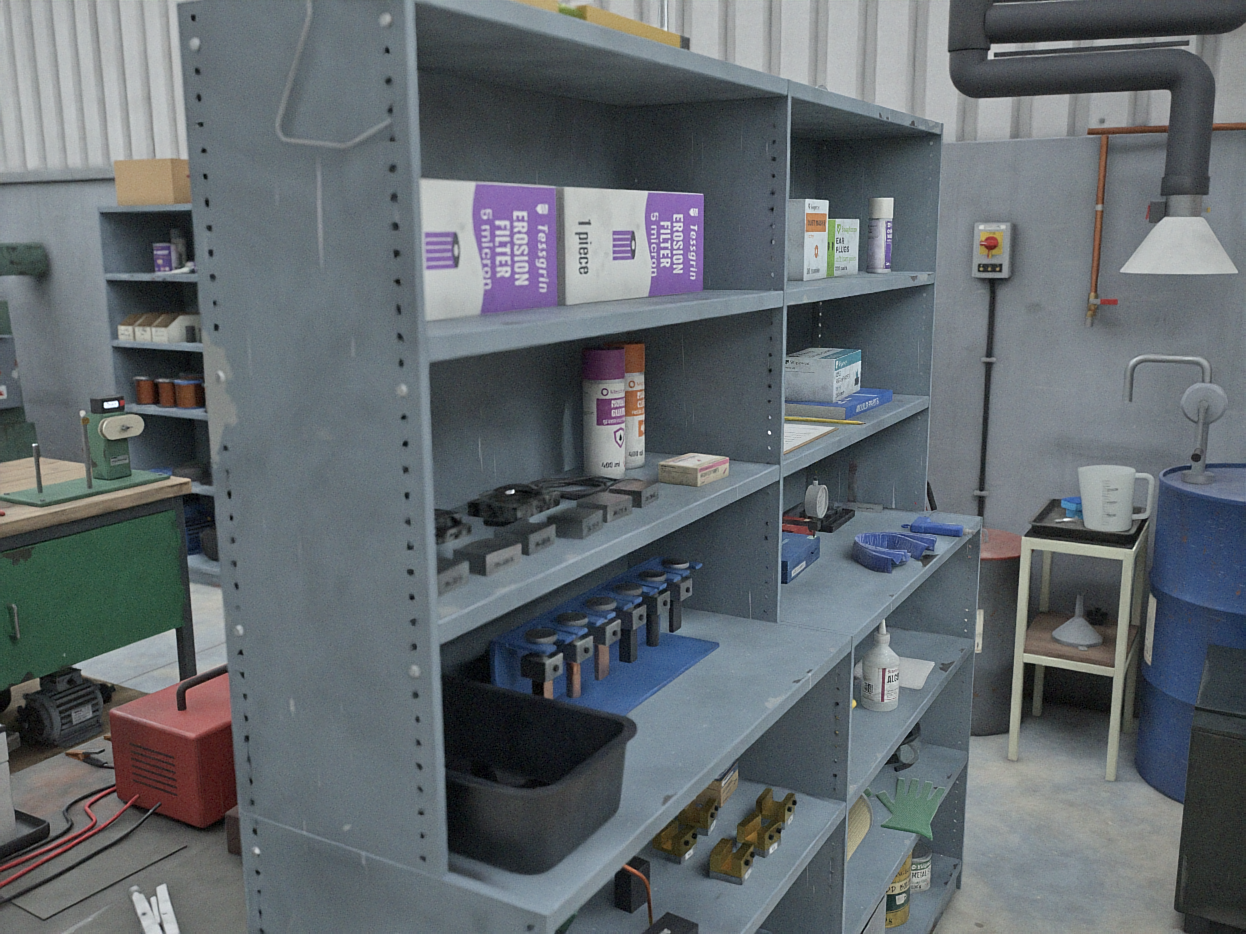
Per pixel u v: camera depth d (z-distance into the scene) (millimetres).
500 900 1142
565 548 1397
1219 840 2555
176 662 4348
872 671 2276
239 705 1290
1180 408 3561
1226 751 2516
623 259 1616
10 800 1684
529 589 1273
